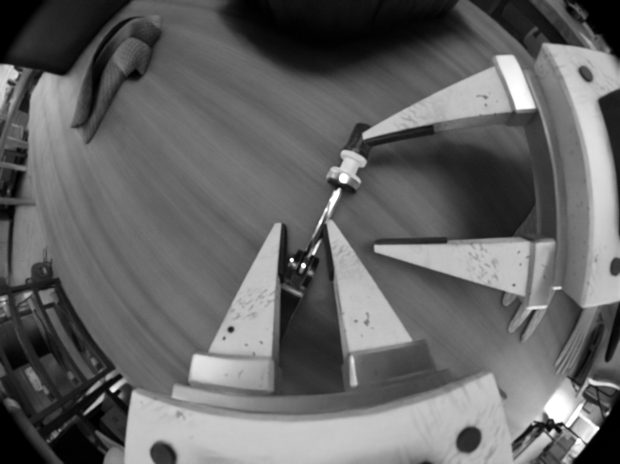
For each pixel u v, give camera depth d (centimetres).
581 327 9.9
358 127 9.8
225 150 11.7
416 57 11.1
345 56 11.3
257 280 7.8
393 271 11.4
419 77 11.1
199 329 11.9
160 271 12.0
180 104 11.8
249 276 8.0
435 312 11.3
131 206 12.0
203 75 11.7
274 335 6.4
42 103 13.3
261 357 5.4
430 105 6.7
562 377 10.4
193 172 11.8
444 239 7.2
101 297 12.3
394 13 8.5
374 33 10.7
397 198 11.3
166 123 11.8
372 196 11.4
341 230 11.5
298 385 11.7
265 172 11.6
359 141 9.7
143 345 12.2
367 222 11.4
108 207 12.1
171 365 12.1
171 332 12.0
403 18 9.4
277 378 5.4
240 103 11.6
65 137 12.5
